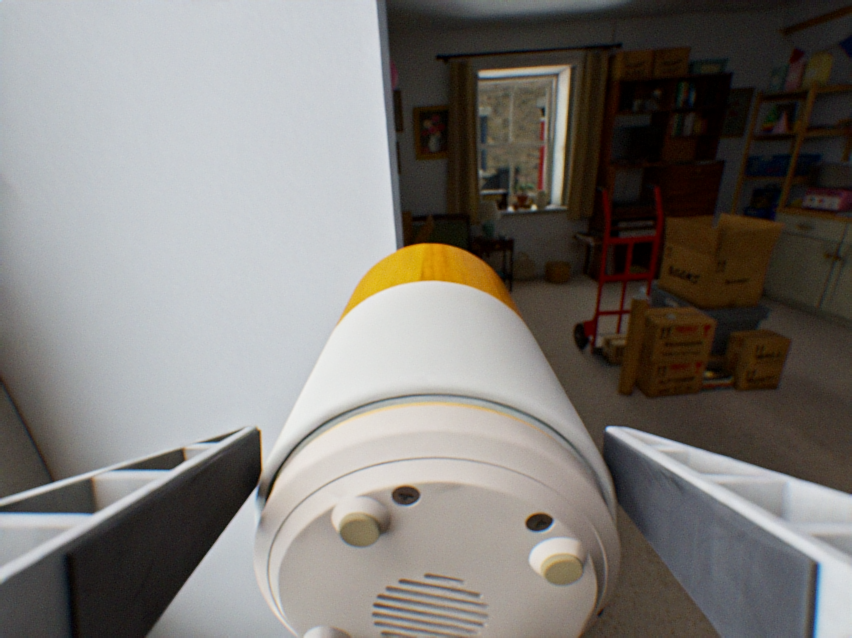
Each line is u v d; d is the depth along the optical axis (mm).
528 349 106
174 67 223
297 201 252
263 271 268
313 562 74
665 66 3635
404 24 3503
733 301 2352
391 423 71
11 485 294
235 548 364
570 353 2844
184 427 313
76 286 269
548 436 76
